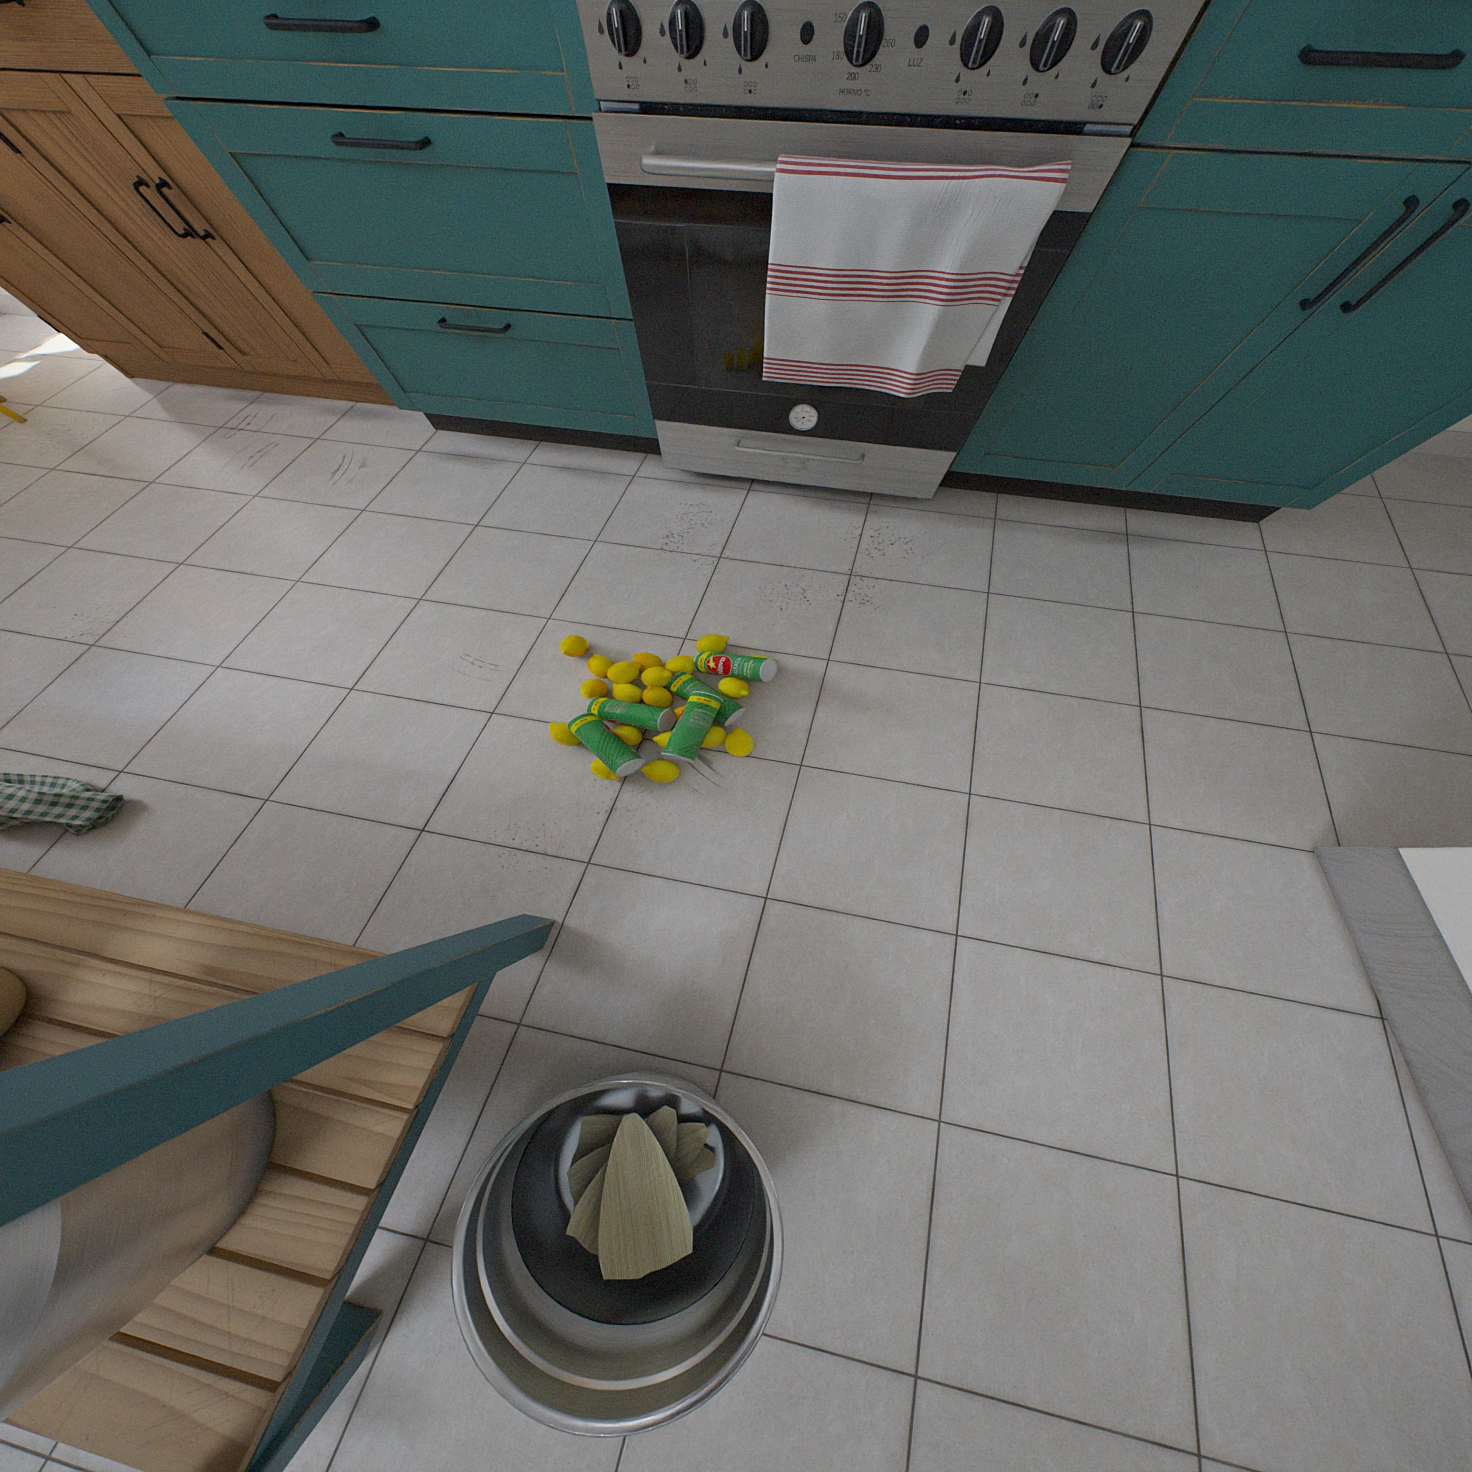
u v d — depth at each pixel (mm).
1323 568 1189
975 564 1206
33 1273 366
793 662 1080
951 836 903
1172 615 1129
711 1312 559
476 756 985
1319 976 795
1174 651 1084
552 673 1073
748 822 919
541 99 706
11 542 1273
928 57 586
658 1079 644
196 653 1107
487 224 875
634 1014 780
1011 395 997
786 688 1050
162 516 1312
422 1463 575
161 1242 442
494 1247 579
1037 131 623
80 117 930
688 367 1011
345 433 1468
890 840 901
